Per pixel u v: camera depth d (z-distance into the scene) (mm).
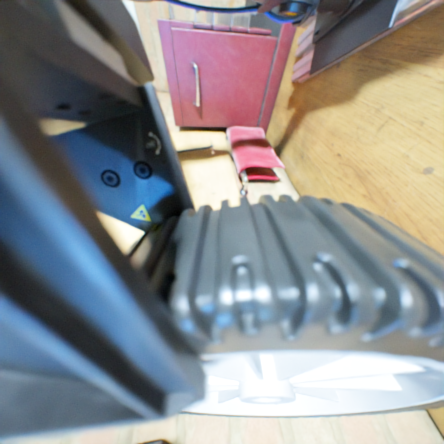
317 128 427
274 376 77
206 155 589
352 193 335
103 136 60
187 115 671
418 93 227
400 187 253
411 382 79
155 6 859
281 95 605
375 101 283
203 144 640
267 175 534
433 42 211
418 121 229
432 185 218
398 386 85
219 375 73
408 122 240
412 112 235
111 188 69
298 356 69
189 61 538
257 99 652
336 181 374
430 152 218
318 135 424
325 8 269
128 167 66
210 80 585
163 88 1148
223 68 562
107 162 64
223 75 578
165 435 208
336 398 108
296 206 52
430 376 69
